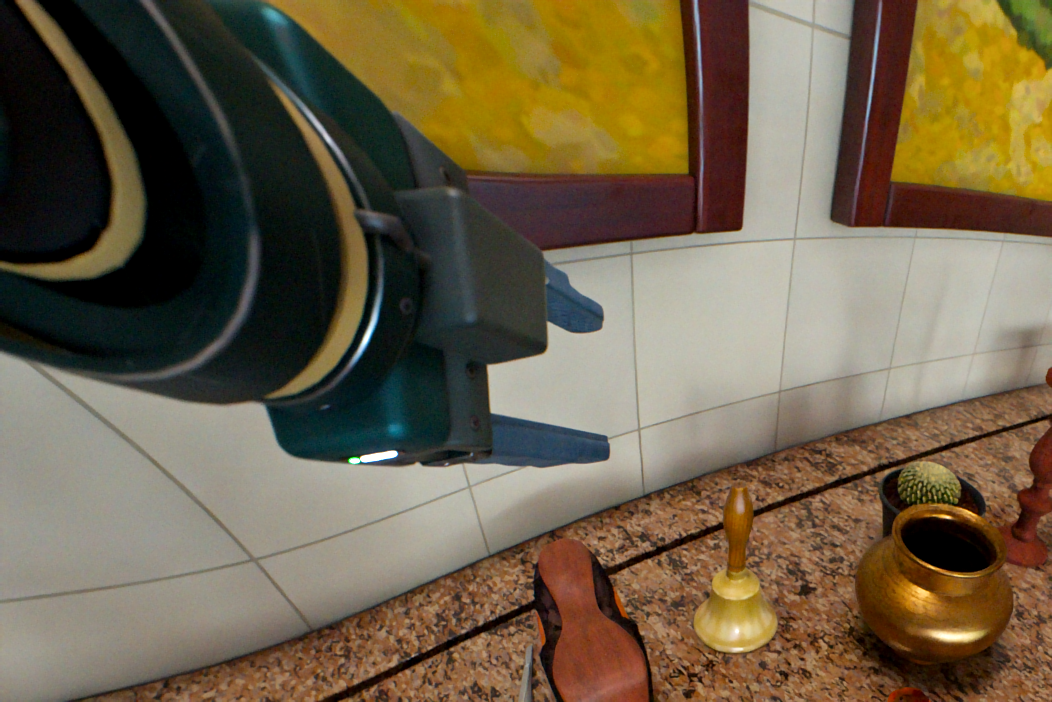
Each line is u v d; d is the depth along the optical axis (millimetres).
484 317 122
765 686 559
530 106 369
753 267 608
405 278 109
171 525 394
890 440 900
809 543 704
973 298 883
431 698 483
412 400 124
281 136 86
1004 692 602
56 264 105
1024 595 707
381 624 524
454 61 338
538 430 199
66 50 78
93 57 105
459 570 590
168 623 426
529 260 138
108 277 111
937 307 846
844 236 655
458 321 119
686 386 660
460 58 339
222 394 96
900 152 593
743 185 496
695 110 427
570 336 522
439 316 118
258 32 103
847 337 775
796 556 685
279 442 123
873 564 555
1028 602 700
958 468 876
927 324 858
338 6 308
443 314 118
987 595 543
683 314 593
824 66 495
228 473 395
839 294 715
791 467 807
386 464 152
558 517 651
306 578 474
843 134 549
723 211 502
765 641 589
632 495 709
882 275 737
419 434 128
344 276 98
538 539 640
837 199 599
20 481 350
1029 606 695
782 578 658
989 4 540
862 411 896
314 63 106
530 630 554
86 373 90
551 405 557
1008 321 980
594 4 362
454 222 113
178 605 423
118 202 81
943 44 535
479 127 359
